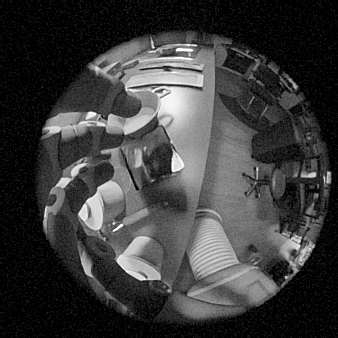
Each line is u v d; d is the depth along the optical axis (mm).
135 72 195
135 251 136
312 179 267
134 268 108
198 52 201
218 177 1132
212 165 1130
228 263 337
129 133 137
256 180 1037
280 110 1192
